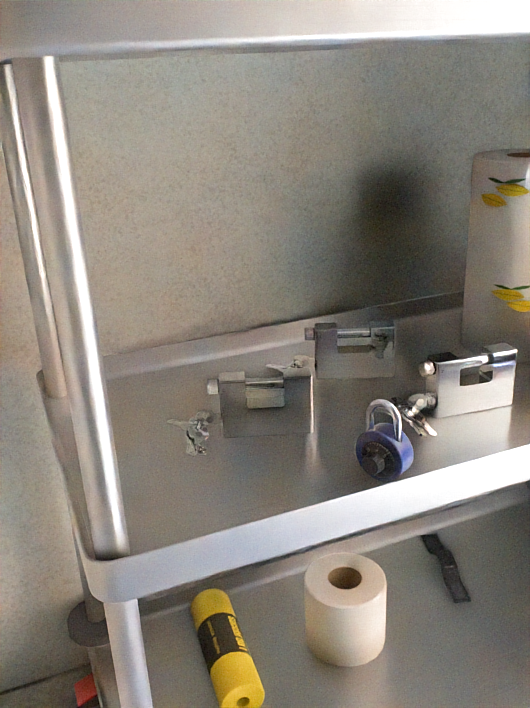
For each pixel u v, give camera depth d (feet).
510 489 3.881
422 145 3.065
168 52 1.413
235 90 2.679
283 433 2.267
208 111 2.669
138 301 2.825
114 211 2.666
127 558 1.600
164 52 1.390
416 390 2.532
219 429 2.329
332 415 2.385
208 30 1.270
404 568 3.461
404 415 2.279
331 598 2.838
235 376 2.220
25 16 1.156
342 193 3.000
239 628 2.958
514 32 1.511
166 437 2.295
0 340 2.672
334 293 3.157
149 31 1.234
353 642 2.860
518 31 1.513
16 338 2.692
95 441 1.496
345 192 3.004
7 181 2.489
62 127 1.267
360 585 2.900
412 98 2.969
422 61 2.928
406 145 3.036
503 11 1.478
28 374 2.759
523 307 2.621
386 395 2.506
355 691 2.804
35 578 3.086
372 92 2.892
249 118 2.737
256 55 2.664
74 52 1.209
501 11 1.477
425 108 3.009
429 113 3.024
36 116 1.240
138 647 1.740
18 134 2.253
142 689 1.789
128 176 2.640
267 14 1.299
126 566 1.605
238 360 2.858
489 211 2.564
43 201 1.300
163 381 2.701
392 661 2.935
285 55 2.705
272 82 2.722
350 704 2.749
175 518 1.884
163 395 2.587
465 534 3.683
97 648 3.072
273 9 1.300
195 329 2.962
